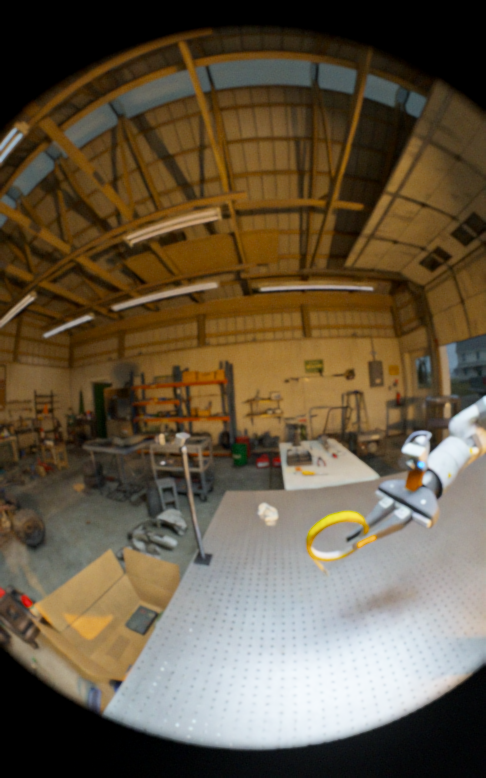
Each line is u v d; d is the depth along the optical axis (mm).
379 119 793
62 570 728
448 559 300
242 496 1076
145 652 151
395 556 434
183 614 311
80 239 2662
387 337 4466
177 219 1745
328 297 4602
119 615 537
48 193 1295
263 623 297
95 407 4371
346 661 129
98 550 1152
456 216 1166
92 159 1189
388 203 1468
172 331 5159
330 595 361
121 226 1834
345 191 2350
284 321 4904
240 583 454
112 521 1672
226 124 1303
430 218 1437
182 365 4921
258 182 2358
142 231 1775
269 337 4932
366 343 4532
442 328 2706
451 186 774
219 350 4843
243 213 2958
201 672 129
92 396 5315
